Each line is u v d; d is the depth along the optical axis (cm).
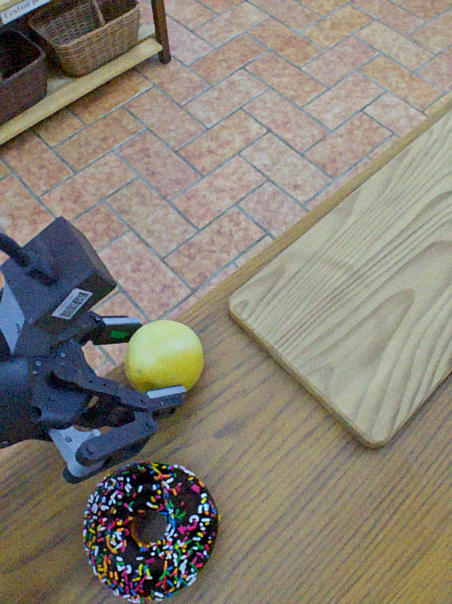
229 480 37.8
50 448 39.1
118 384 31.9
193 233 158.1
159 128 179.3
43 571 35.1
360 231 45.8
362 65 193.1
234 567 35.1
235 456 38.6
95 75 179.8
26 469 38.4
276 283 43.5
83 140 177.2
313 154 172.3
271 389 41.0
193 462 38.4
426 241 45.2
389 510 36.6
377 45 198.4
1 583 34.7
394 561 35.0
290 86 188.0
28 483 37.9
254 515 36.6
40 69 164.1
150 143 176.1
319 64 193.4
